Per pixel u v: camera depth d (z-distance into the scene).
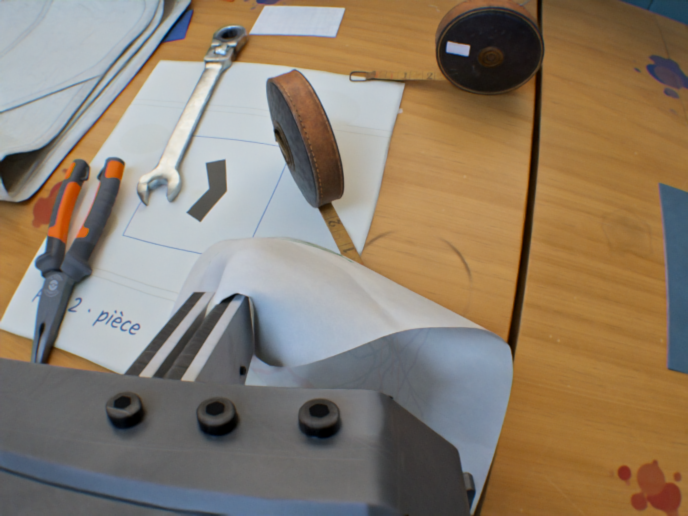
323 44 0.512
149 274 0.365
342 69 0.486
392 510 0.051
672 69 0.499
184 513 0.051
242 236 0.380
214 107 0.462
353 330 0.136
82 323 0.343
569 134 0.434
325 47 0.509
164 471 0.054
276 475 0.055
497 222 0.381
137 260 0.372
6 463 0.053
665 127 0.442
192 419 0.064
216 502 0.051
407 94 0.462
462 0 0.562
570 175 0.407
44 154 0.437
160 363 0.095
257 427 0.063
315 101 0.306
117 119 0.465
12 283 0.365
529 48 0.397
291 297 0.133
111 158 0.394
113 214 0.398
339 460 0.058
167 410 0.065
